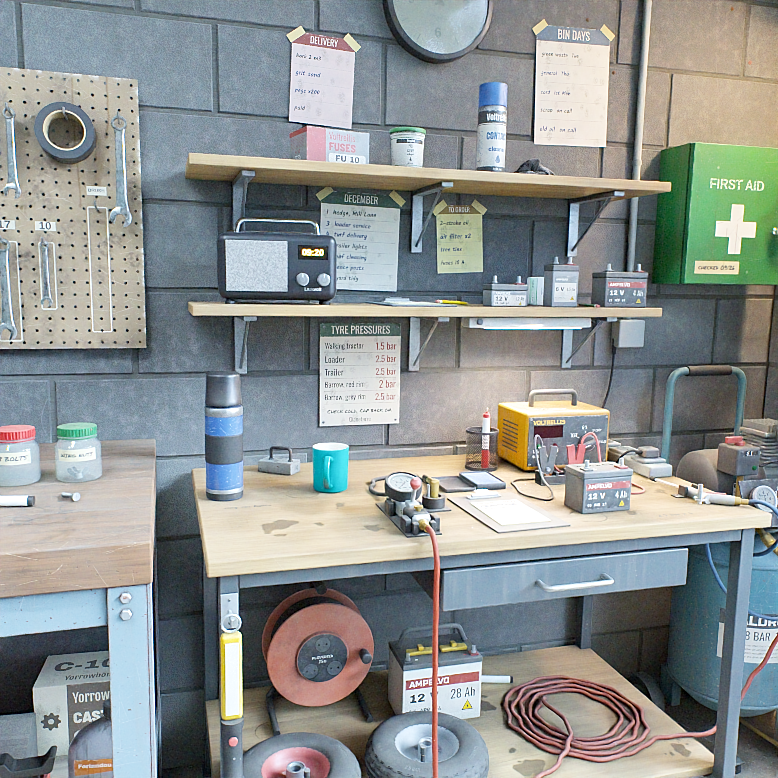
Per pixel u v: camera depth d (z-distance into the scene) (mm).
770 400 2294
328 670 1790
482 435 1843
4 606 1067
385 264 1918
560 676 2026
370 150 1869
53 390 1747
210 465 1569
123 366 1778
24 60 1633
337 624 1791
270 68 1776
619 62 2025
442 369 2012
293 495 1628
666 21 2046
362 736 1759
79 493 1334
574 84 1993
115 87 1667
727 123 2143
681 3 2050
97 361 1760
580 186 1771
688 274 2013
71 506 1259
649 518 1511
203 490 1655
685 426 2250
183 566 1885
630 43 2026
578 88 1997
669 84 2081
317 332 1897
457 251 1967
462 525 1446
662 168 2089
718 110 2129
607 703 1901
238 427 1572
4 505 1247
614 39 2016
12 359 1709
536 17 1941
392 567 1358
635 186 1810
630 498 1650
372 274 1912
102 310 1724
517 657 2140
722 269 2041
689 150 1983
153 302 1776
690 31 2070
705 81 2105
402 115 1880
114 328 1737
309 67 1797
